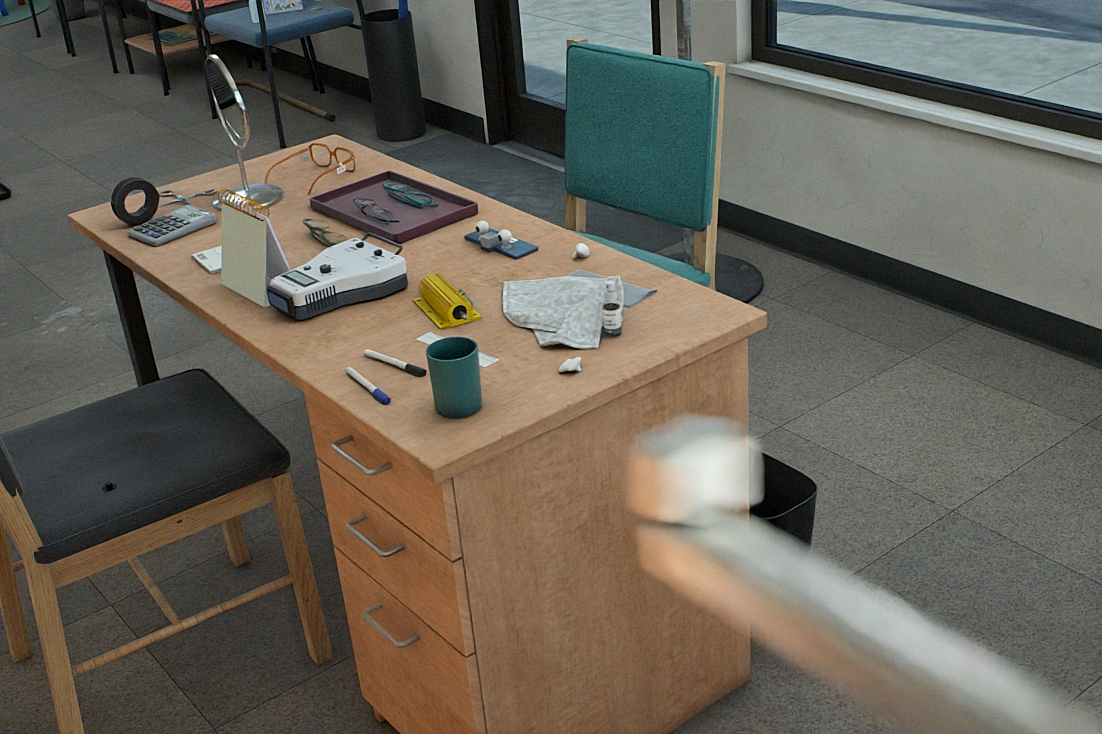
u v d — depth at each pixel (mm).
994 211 3455
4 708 2561
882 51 5924
